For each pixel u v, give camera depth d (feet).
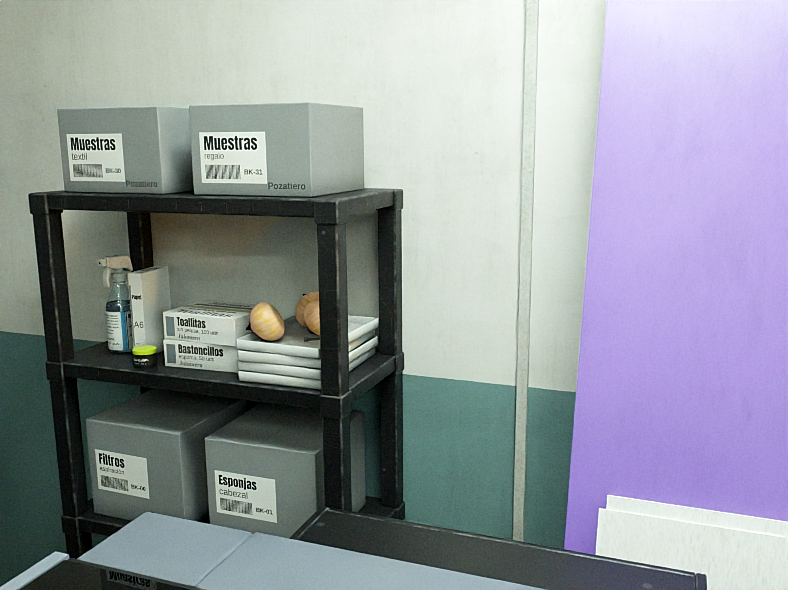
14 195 7.212
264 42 6.001
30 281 7.343
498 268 5.670
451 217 5.725
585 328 4.570
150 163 5.231
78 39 6.622
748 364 4.247
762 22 4.411
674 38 4.571
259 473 5.401
